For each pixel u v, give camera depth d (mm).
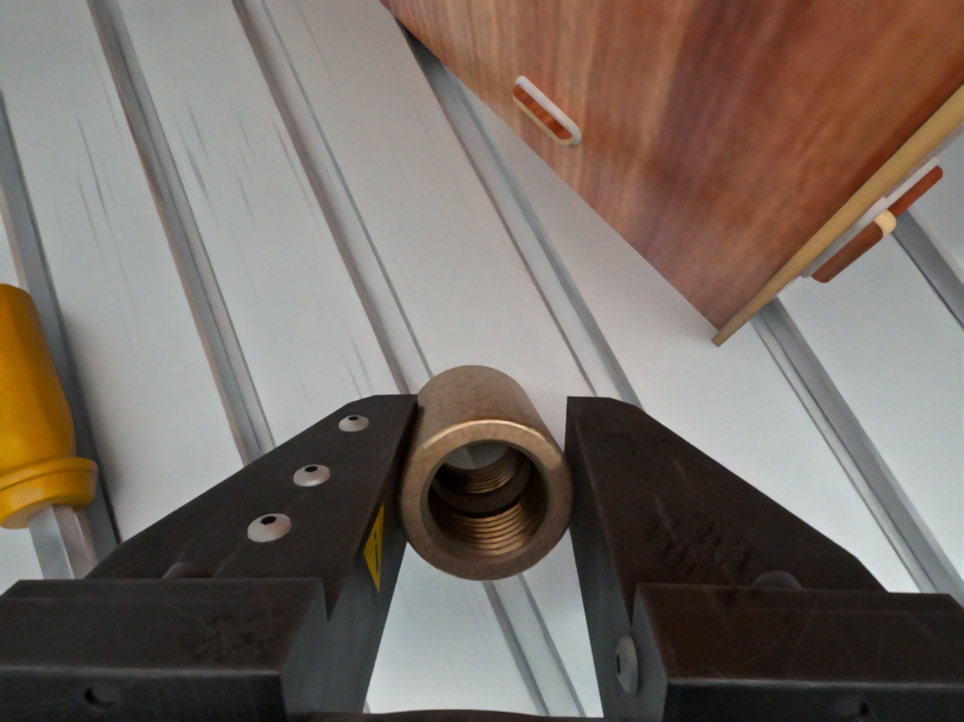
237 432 167
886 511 158
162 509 162
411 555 154
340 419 119
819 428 154
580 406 126
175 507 162
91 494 155
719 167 114
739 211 118
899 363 156
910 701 51
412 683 146
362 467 99
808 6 77
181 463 165
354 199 182
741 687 50
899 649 54
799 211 104
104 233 186
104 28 213
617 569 74
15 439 146
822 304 161
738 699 51
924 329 157
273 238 181
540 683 154
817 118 88
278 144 189
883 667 52
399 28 197
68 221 189
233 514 86
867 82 78
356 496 91
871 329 159
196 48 202
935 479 148
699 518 86
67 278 183
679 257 152
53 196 191
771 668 52
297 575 73
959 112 66
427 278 173
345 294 174
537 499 119
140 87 215
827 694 51
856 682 50
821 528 147
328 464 101
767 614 58
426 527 108
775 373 158
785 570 75
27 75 205
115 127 196
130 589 61
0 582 161
